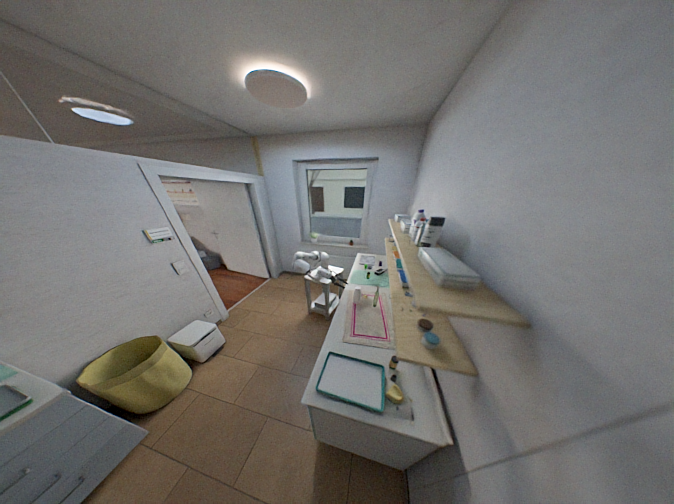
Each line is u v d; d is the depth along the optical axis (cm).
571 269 29.4
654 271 20.8
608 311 24.2
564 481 26.2
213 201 239.5
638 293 21.8
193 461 91.9
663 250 20.4
